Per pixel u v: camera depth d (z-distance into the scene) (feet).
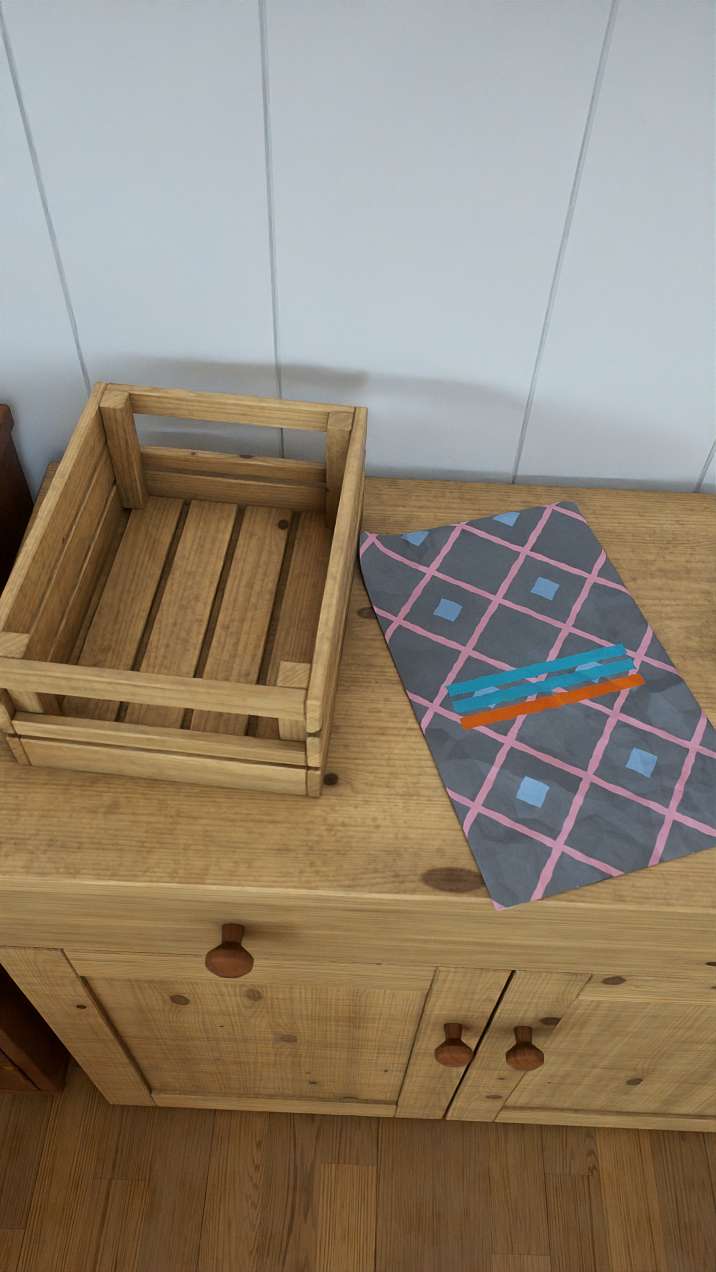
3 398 2.531
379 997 2.519
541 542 2.493
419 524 2.524
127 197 2.083
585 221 2.089
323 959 2.247
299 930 2.106
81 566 2.252
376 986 2.388
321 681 1.762
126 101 1.925
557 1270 3.499
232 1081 3.307
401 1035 2.790
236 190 2.062
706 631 2.332
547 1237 3.562
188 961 2.292
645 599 2.389
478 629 2.307
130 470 2.378
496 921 2.024
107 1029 2.781
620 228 2.099
